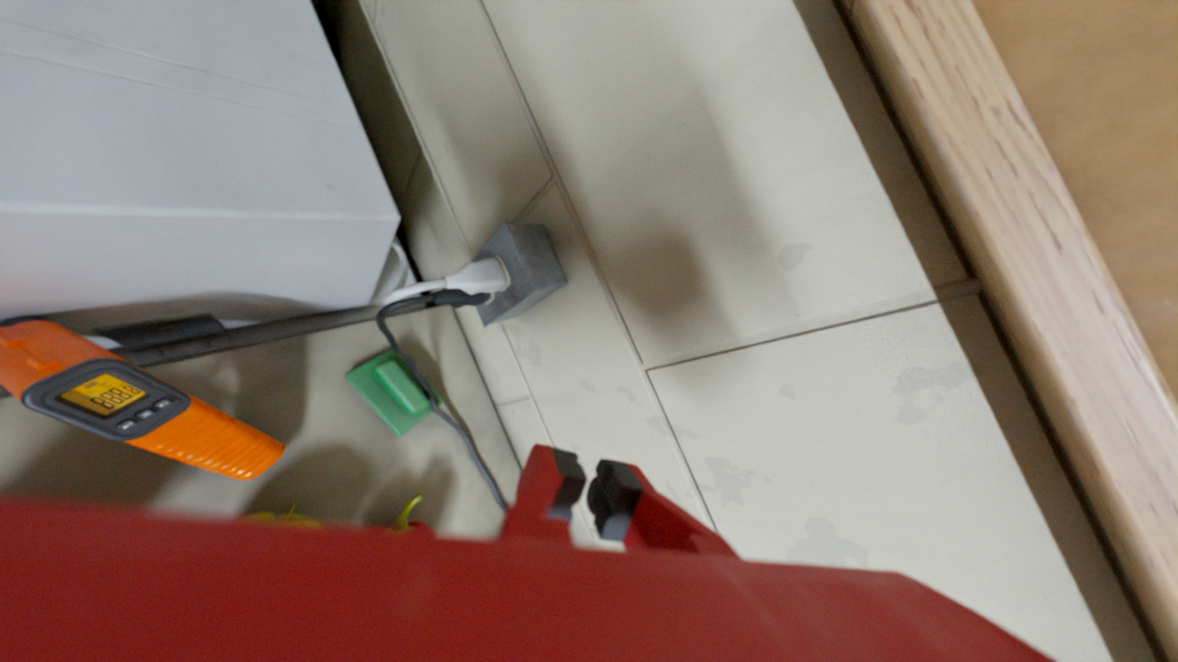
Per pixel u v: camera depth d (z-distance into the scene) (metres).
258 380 0.297
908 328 0.143
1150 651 0.121
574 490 0.078
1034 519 0.133
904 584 0.074
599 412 0.308
